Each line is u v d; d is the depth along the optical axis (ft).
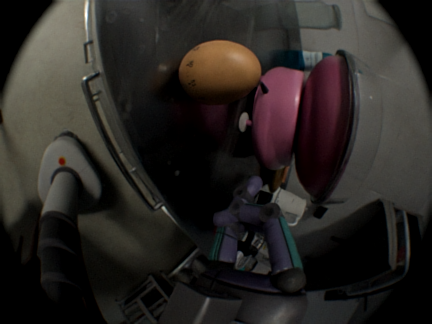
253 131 0.706
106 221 2.537
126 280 3.132
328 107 0.348
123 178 2.804
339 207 2.061
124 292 3.019
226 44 0.244
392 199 0.925
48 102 0.968
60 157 1.068
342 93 0.293
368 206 1.455
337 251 2.201
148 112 0.347
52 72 0.806
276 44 0.902
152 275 4.259
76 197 1.061
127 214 3.048
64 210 0.665
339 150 0.338
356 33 0.533
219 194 0.791
